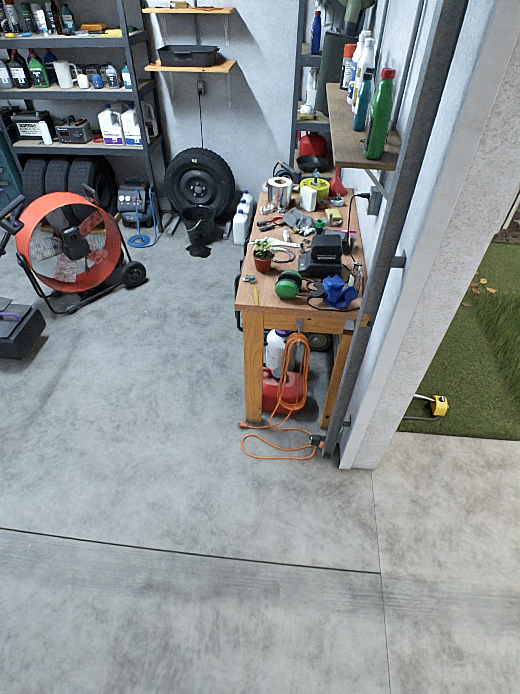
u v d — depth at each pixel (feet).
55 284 8.485
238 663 4.623
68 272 8.948
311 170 9.621
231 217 12.185
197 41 9.246
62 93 9.075
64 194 8.136
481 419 7.198
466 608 5.053
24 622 4.841
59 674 4.481
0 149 10.198
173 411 7.213
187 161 10.451
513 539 5.683
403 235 3.881
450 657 4.673
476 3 2.451
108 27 9.221
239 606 5.057
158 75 9.934
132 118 9.542
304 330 5.252
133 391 7.517
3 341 7.305
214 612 5.002
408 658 4.671
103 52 9.631
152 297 9.540
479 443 6.838
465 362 8.183
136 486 6.188
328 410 6.567
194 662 4.619
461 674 4.549
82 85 9.072
